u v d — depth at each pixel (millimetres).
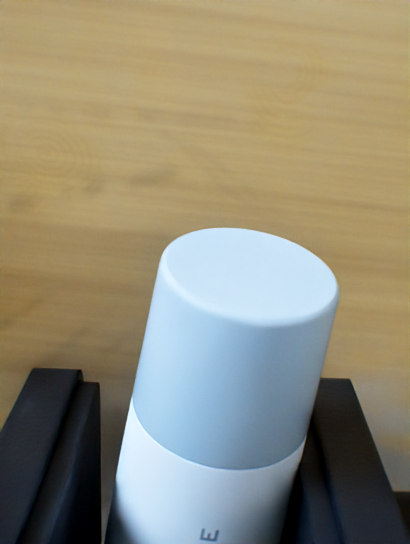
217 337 61
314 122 85
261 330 60
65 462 72
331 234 89
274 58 82
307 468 72
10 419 76
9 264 90
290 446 68
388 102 84
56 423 76
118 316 93
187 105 84
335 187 87
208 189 87
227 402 63
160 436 67
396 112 84
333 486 67
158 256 90
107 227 89
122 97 83
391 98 84
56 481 69
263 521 71
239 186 87
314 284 65
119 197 87
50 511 65
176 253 66
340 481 68
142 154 86
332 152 86
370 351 95
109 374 95
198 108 84
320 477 71
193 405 64
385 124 85
